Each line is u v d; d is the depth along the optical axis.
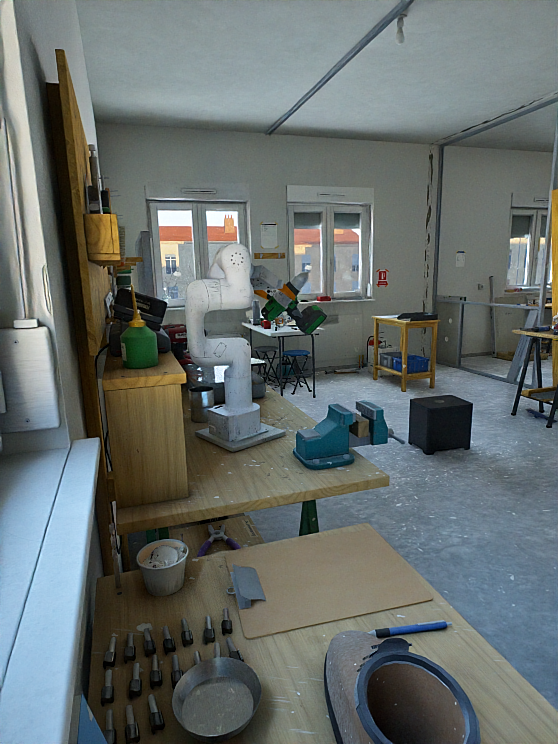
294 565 0.876
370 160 5.994
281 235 5.827
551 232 4.807
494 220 6.752
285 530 2.480
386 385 5.504
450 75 3.989
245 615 0.751
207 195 5.450
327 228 6.064
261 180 5.619
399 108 4.779
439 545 2.310
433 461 3.313
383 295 6.433
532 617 1.823
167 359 1.131
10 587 0.417
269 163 5.609
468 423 3.461
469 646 0.682
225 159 5.445
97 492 1.062
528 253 7.189
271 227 5.767
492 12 3.015
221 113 4.790
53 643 0.352
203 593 0.810
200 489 1.067
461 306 6.128
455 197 6.481
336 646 0.601
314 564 0.877
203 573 0.864
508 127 5.535
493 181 6.619
